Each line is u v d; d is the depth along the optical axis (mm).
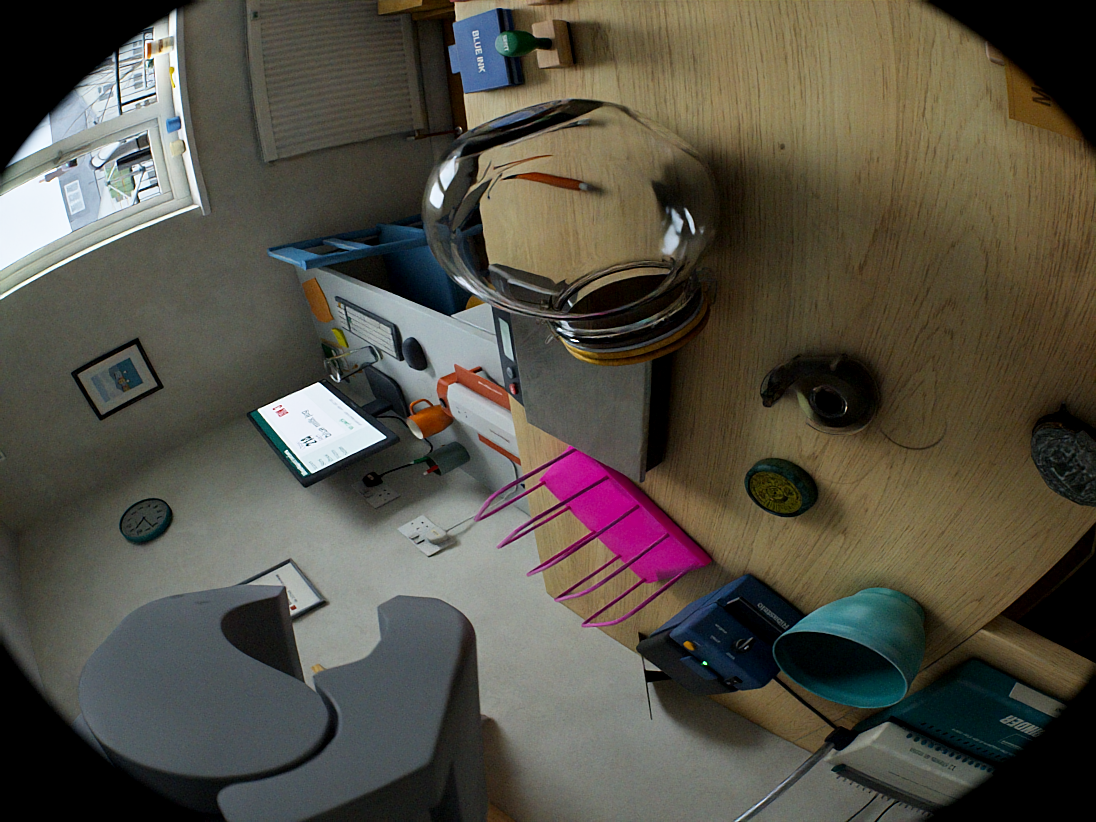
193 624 89
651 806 740
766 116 310
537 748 887
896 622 402
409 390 1575
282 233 1702
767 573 607
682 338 411
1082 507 269
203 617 94
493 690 1018
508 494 1463
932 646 452
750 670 533
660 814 720
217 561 1327
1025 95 153
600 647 1107
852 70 238
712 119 341
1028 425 290
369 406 1712
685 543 674
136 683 57
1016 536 330
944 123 221
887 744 451
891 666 452
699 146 366
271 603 124
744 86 303
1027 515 315
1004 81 166
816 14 219
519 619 1185
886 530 441
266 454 1742
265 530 1438
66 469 1460
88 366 1385
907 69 210
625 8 307
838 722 666
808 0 213
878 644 380
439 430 1430
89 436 1499
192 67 1061
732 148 348
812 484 478
